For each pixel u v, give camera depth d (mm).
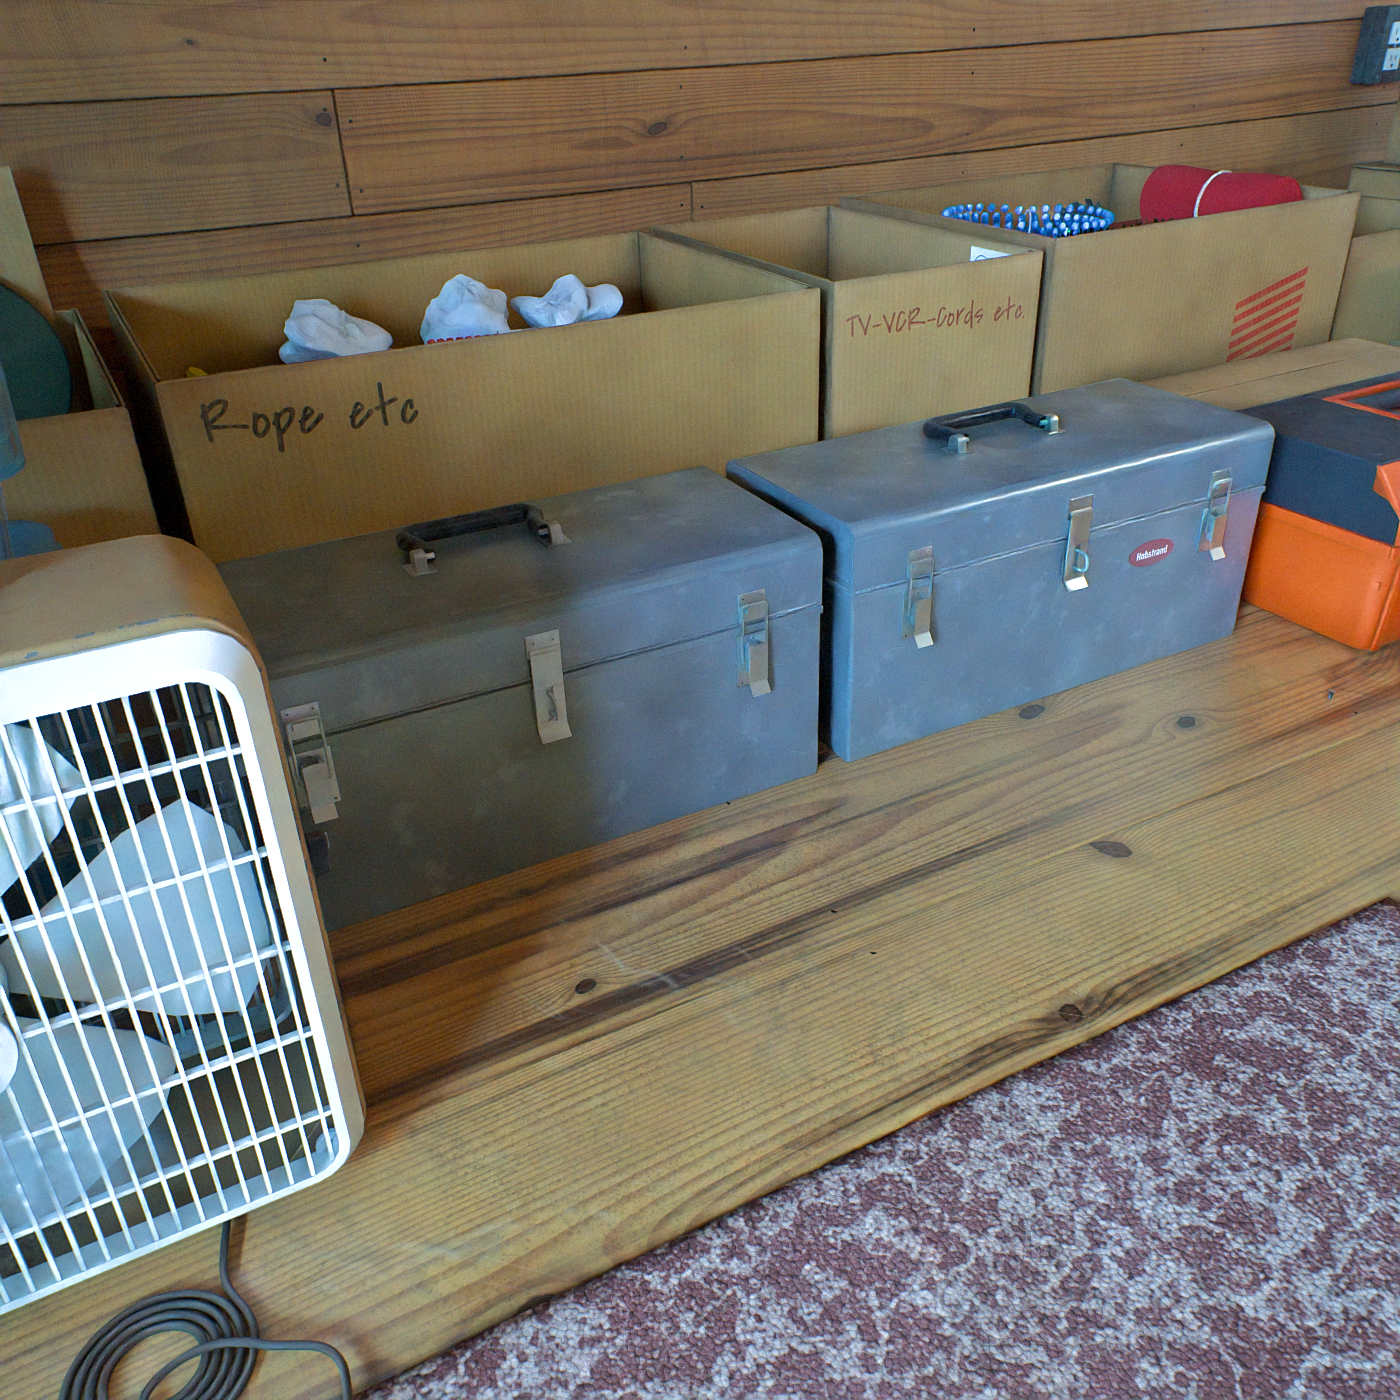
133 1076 746
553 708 994
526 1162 788
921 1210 743
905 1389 650
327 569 1017
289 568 1021
